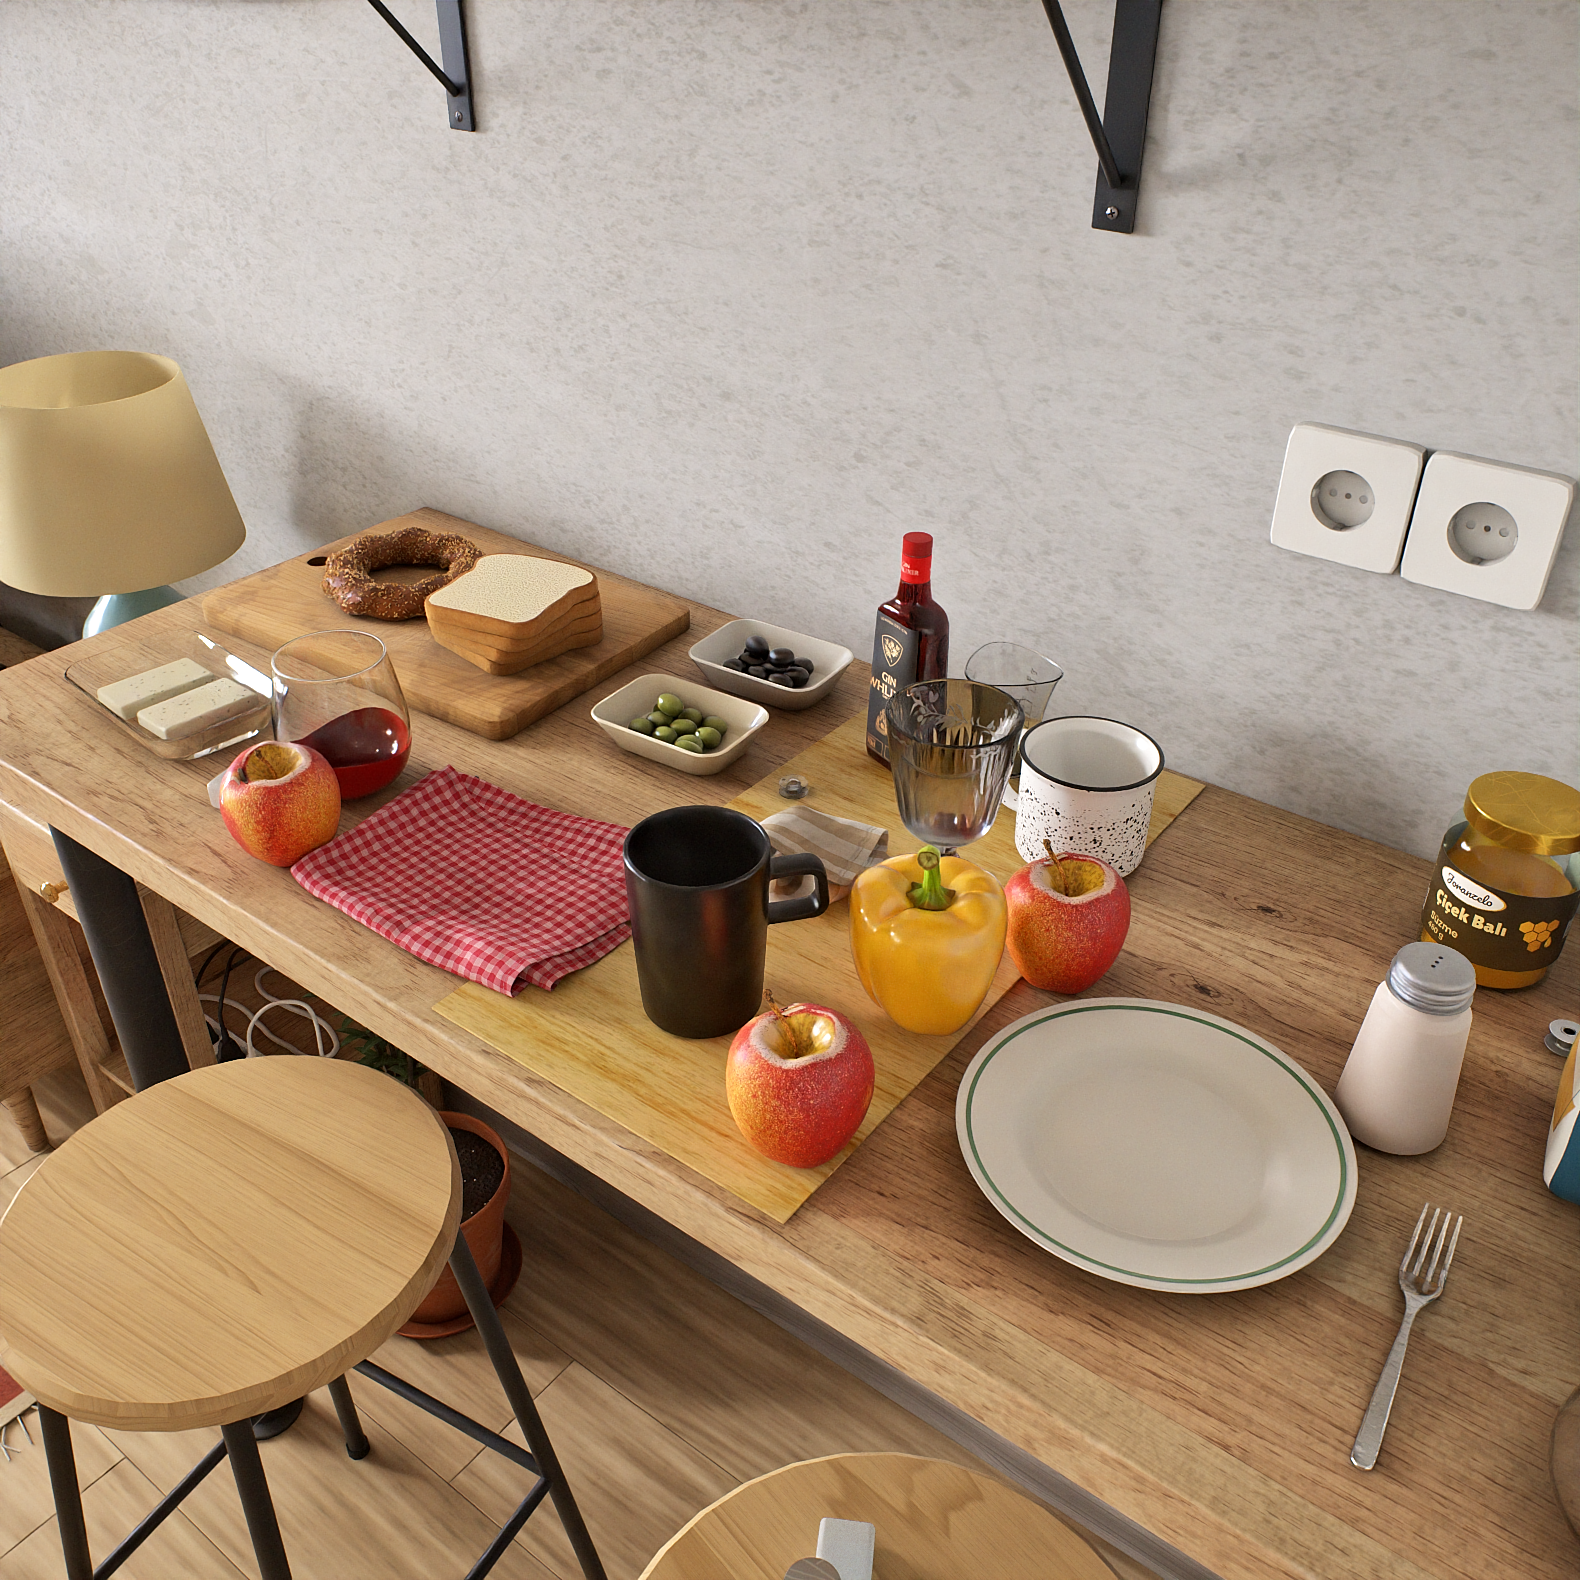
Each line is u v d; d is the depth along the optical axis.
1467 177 0.788
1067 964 0.821
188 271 1.559
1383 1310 0.672
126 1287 1.000
